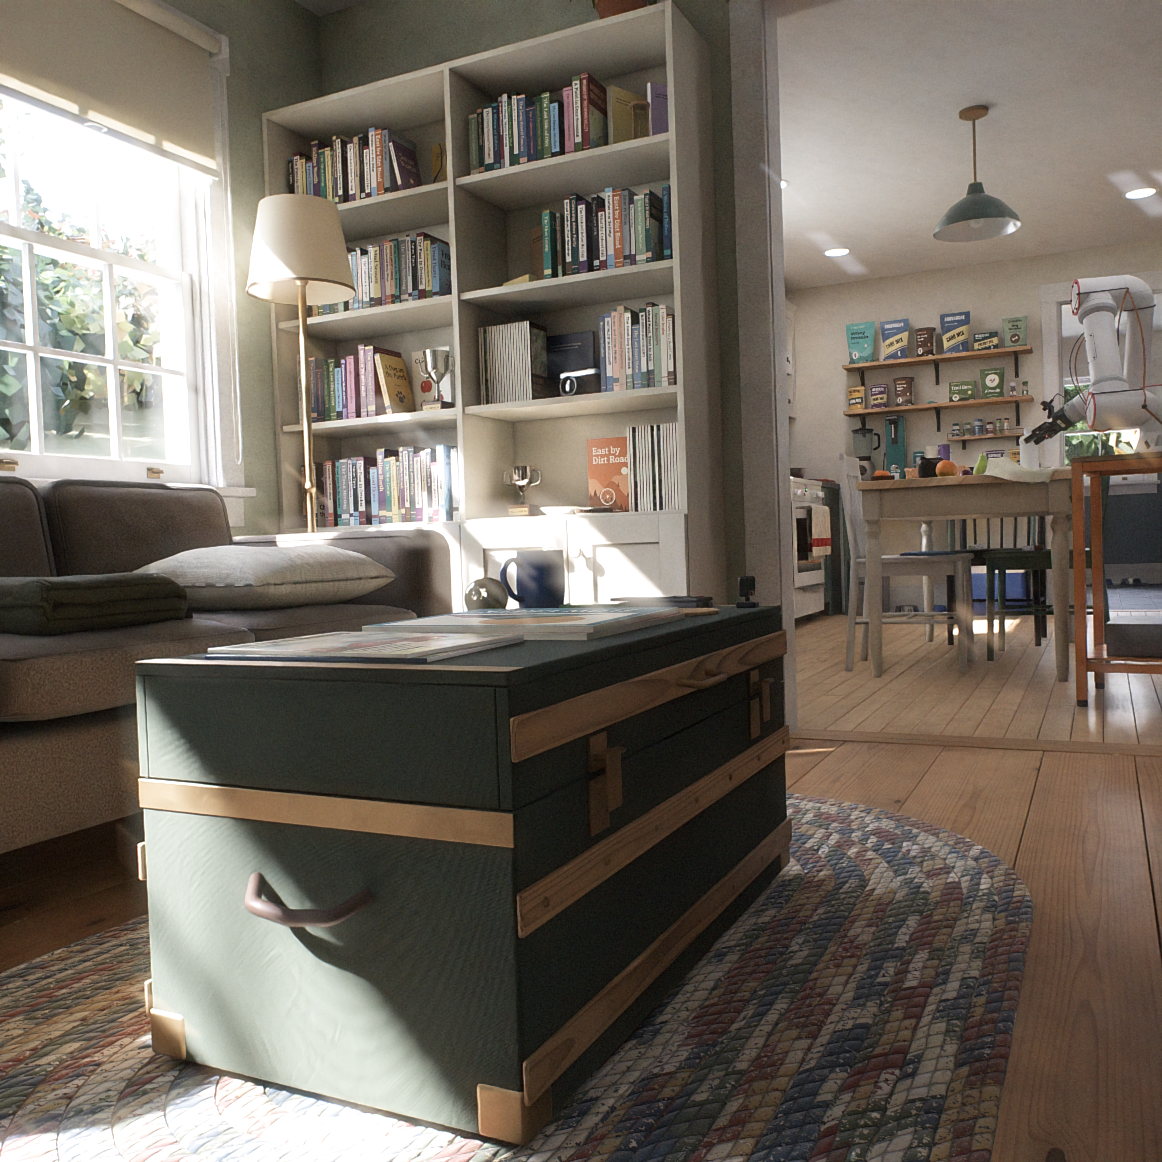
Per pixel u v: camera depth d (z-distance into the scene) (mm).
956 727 2973
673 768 1276
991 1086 1038
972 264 7068
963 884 1638
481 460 3063
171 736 1111
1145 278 6611
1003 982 1275
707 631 1395
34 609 1632
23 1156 975
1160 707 3184
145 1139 996
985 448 7089
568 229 2865
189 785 1100
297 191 3288
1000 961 1337
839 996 1260
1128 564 9880
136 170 2940
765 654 1605
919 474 4352
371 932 1006
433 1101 982
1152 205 5902
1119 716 3054
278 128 3285
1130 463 3129
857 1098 1024
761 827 1594
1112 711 3140
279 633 1996
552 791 1009
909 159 5039
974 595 6854
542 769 980
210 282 3041
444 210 3183
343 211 3159
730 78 2899
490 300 2998
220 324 3059
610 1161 935
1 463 2512
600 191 3062
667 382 2758
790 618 2969
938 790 2255
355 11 3438
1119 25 3764
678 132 2681
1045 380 6892
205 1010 1106
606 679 1109
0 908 1698
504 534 2907
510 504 3209
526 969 946
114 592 1751
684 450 2687
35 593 1636
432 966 976
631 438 2834
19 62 2482
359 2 3422
